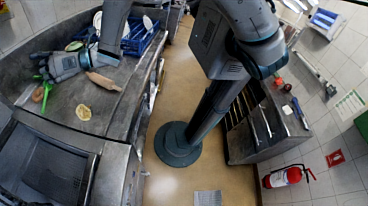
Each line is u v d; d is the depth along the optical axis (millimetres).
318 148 577
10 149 167
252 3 122
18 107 241
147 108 1235
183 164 1107
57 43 451
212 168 1188
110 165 292
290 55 975
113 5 139
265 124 724
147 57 664
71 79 427
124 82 503
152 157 1117
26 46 241
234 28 176
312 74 721
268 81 901
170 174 1055
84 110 340
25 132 256
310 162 609
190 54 2608
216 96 676
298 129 620
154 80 1509
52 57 173
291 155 817
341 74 446
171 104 1600
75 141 291
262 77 230
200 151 1239
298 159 732
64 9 415
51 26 376
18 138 213
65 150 370
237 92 584
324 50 578
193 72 2183
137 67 587
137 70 573
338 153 401
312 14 561
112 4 137
